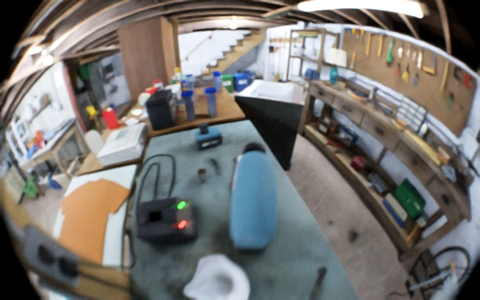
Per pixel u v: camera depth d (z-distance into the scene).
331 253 0.289
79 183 0.459
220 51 4.104
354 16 0.970
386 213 0.939
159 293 0.196
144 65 1.279
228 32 3.756
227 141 0.664
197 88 1.370
